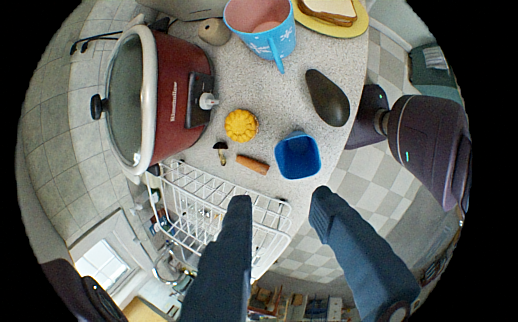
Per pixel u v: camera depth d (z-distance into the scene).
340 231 0.078
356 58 0.167
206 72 0.239
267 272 2.072
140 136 0.173
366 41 0.137
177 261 0.859
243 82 0.271
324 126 0.247
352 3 0.083
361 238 0.056
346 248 0.065
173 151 0.262
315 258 1.566
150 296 0.658
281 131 0.283
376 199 1.008
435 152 0.099
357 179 1.040
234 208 0.105
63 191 0.172
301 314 1.679
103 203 0.344
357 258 0.051
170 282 0.477
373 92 0.610
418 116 0.159
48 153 0.107
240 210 0.100
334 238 0.084
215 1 0.140
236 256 0.057
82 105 0.195
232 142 0.333
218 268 0.050
